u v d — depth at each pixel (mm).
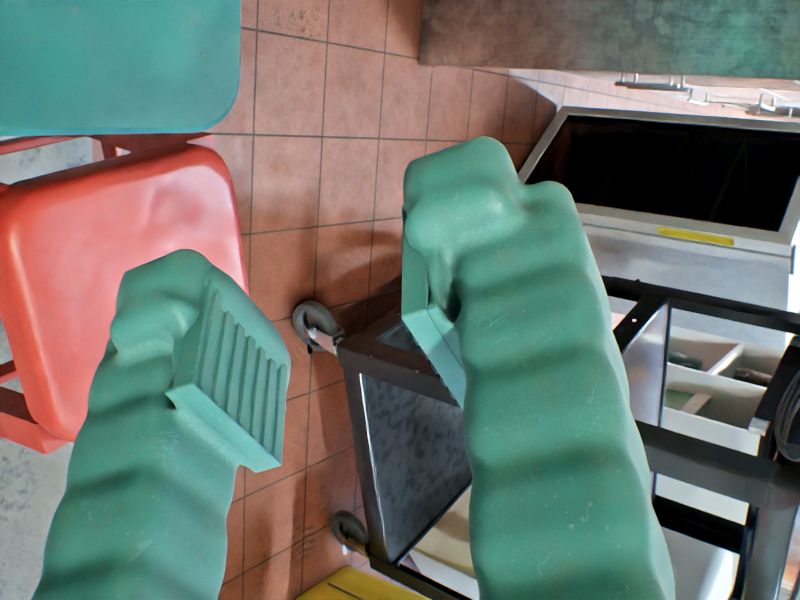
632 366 1562
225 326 180
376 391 1649
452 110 2010
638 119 2331
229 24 499
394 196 1879
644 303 1628
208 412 167
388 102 1783
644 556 103
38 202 688
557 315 133
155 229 802
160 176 789
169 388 162
